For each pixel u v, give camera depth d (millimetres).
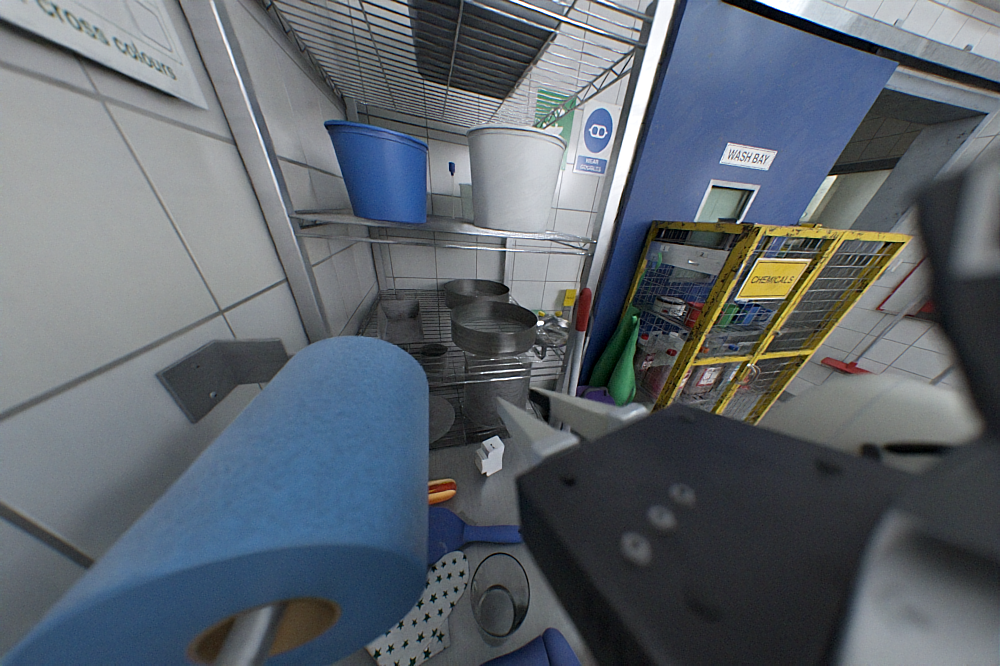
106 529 199
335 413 173
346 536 121
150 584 100
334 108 760
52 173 187
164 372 235
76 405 187
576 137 1122
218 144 324
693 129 1190
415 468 187
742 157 1322
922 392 132
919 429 120
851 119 1394
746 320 1306
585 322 579
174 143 270
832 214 5304
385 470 160
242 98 330
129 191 227
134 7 239
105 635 106
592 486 98
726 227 1006
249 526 111
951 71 1484
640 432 130
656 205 1315
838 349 2291
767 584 64
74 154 199
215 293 297
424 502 184
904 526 59
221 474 132
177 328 253
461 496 576
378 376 225
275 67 470
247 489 124
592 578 69
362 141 418
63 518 180
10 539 161
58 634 99
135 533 117
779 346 1567
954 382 1852
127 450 212
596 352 1707
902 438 121
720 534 76
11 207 169
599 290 1510
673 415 144
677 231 1424
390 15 833
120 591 98
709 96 1145
